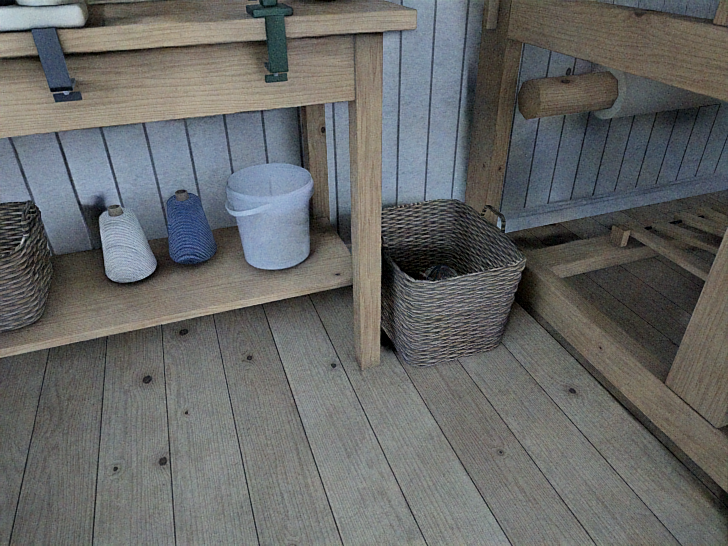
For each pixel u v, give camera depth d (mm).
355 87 920
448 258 1528
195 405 1187
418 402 1189
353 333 1393
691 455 1004
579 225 1883
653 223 1642
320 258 1287
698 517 952
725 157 2045
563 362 1293
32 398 1210
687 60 860
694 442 992
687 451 1012
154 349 1347
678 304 1486
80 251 1327
